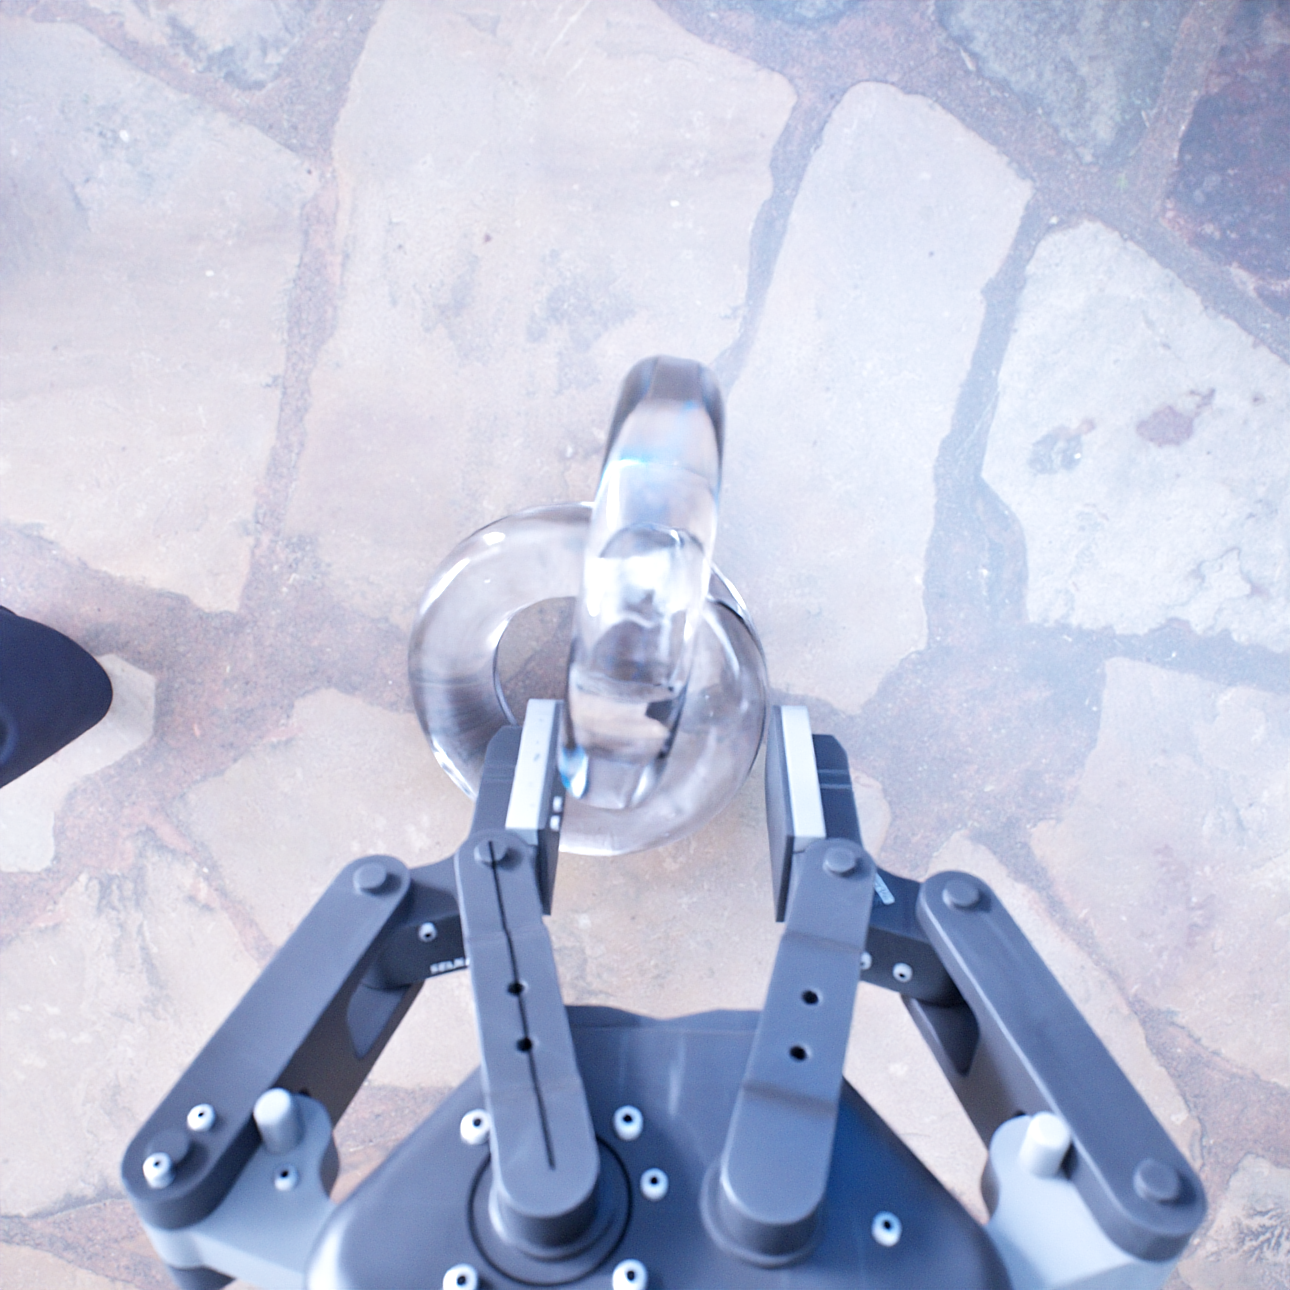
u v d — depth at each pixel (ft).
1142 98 0.757
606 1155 0.455
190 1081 0.476
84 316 0.764
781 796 0.631
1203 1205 0.439
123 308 0.764
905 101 0.755
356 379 0.773
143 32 0.739
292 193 0.755
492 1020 0.484
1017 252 0.770
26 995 0.831
